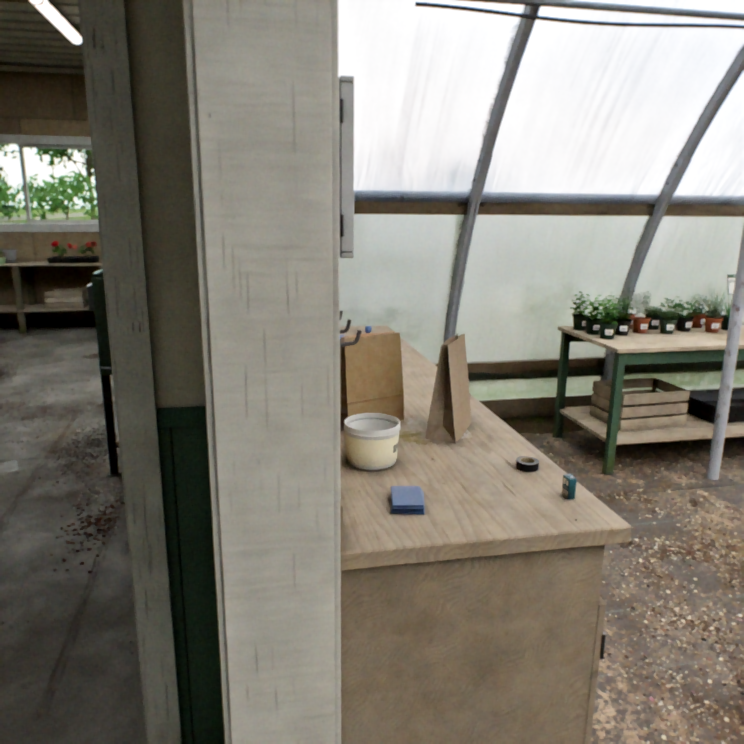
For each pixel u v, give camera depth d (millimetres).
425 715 1267
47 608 2400
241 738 969
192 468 1472
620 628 2317
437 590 1201
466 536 1182
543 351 4475
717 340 3698
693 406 4056
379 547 1141
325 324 838
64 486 3441
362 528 1208
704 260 4334
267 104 760
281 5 737
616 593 2528
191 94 747
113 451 3553
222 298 805
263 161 774
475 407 1948
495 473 1464
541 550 1201
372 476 1441
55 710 1917
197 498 1492
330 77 766
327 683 974
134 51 1245
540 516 1261
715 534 2996
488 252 4002
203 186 768
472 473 1463
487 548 1176
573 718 1342
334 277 831
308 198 795
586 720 1354
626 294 3997
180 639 1572
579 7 2836
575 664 1308
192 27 730
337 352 856
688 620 2366
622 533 1226
